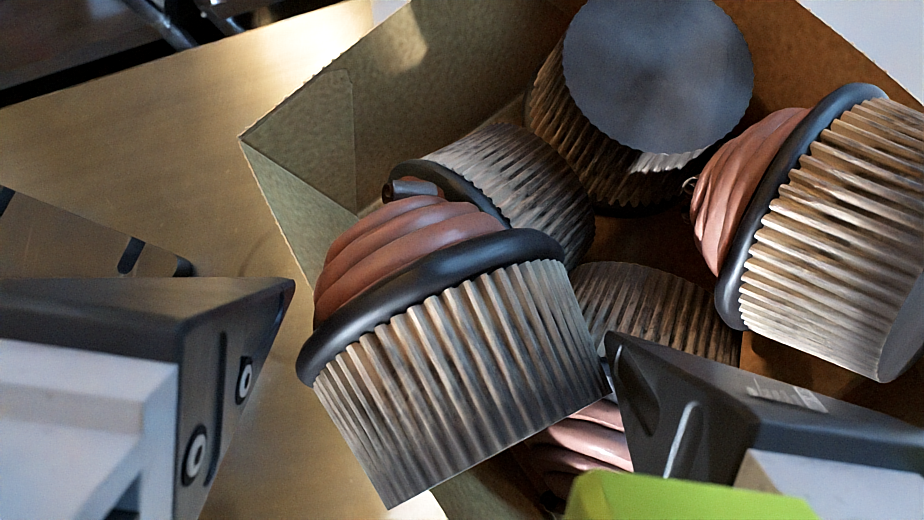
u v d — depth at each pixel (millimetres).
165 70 294
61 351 67
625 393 117
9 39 1215
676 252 213
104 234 262
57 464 56
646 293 158
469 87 227
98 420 61
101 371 65
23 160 297
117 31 1156
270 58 282
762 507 54
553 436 153
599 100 162
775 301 135
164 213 270
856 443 74
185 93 287
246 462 230
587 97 162
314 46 278
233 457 231
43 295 70
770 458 73
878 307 118
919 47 215
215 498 228
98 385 62
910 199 115
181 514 78
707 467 82
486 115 242
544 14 220
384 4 272
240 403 97
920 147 121
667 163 165
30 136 301
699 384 89
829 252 123
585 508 51
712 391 85
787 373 195
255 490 226
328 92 194
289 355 238
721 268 143
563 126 172
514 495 184
